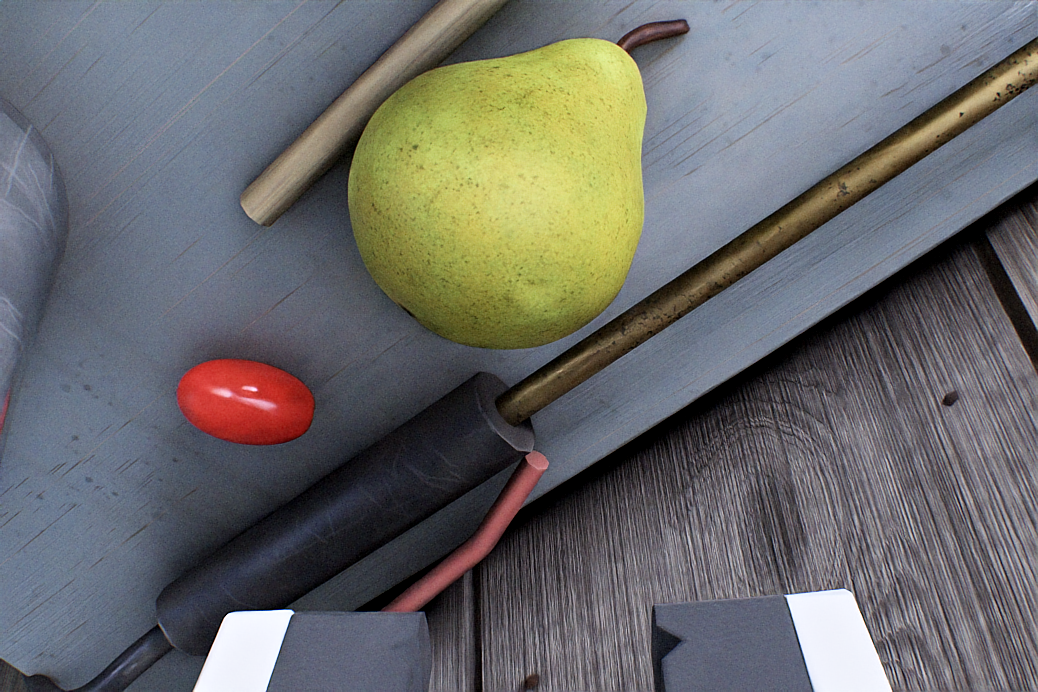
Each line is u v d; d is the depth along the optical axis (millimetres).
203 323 373
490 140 280
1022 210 373
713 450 405
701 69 332
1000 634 288
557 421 402
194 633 415
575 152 287
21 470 405
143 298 367
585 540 420
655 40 321
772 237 343
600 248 290
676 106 338
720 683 83
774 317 381
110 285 363
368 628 92
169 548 428
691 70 332
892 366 374
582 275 291
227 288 366
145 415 393
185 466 406
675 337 384
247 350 380
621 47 319
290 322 374
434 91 290
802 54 330
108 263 359
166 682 472
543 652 399
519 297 288
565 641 396
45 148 335
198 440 400
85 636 455
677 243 364
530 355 386
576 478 443
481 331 299
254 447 403
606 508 423
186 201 348
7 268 357
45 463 403
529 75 294
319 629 92
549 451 409
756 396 399
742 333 384
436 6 312
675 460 414
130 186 344
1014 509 312
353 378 388
